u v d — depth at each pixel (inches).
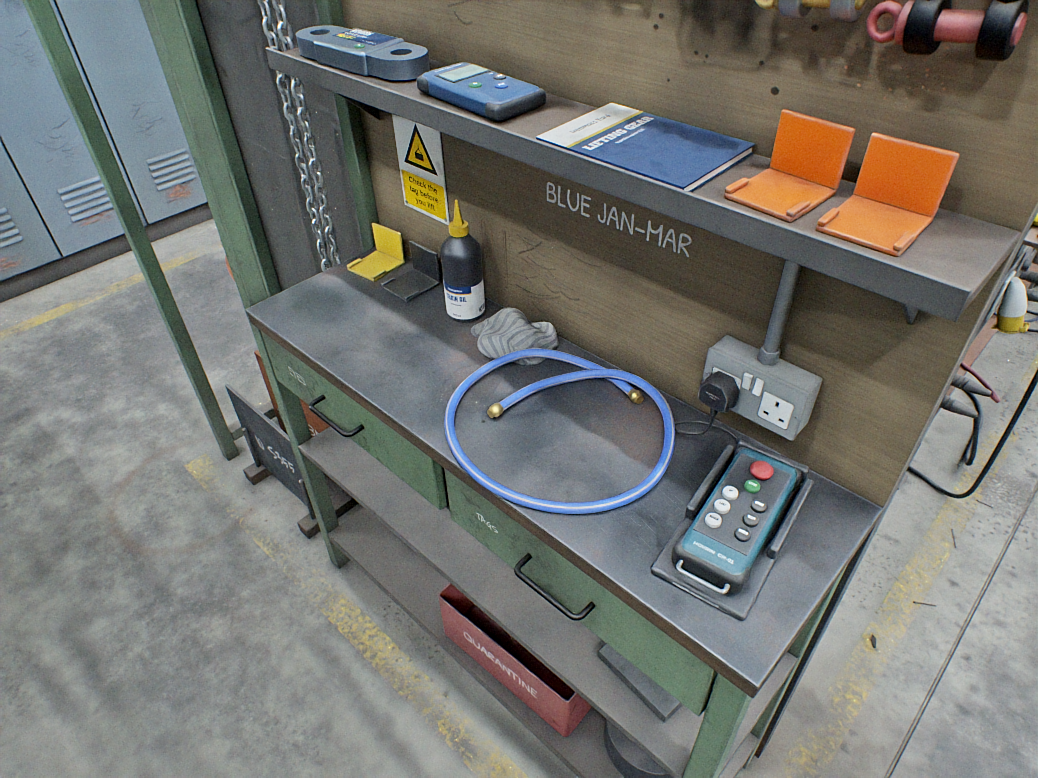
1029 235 60.42
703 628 32.54
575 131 33.68
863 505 37.64
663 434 42.02
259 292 53.42
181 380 101.05
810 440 38.56
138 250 68.86
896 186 27.24
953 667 66.26
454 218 46.75
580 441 41.77
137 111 118.33
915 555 75.64
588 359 47.53
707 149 31.71
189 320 112.23
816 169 29.05
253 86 63.52
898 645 68.05
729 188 28.79
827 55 28.20
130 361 104.69
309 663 68.28
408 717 64.12
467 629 58.45
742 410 38.45
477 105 36.24
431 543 55.14
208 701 65.74
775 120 31.00
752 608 33.24
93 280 122.06
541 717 57.38
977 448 87.04
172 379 101.27
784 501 35.94
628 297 42.83
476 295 49.74
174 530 80.85
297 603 73.28
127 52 113.41
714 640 32.08
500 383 45.91
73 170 115.27
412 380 46.38
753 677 30.74
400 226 56.85
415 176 51.81
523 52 38.99
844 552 35.44
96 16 108.23
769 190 29.05
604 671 46.97
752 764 60.33
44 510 83.60
